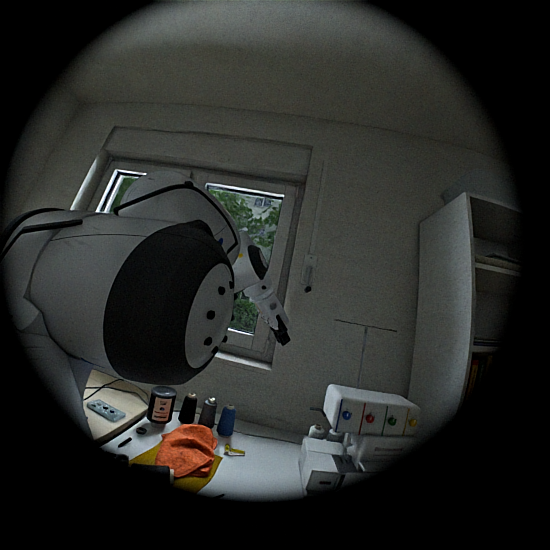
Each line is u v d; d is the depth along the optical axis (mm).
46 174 1426
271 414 927
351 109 1284
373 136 1341
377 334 1003
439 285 871
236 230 315
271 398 948
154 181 211
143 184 211
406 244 1123
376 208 1193
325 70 1096
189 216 211
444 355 740
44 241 127
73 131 1535
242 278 509
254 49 1066
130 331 104
